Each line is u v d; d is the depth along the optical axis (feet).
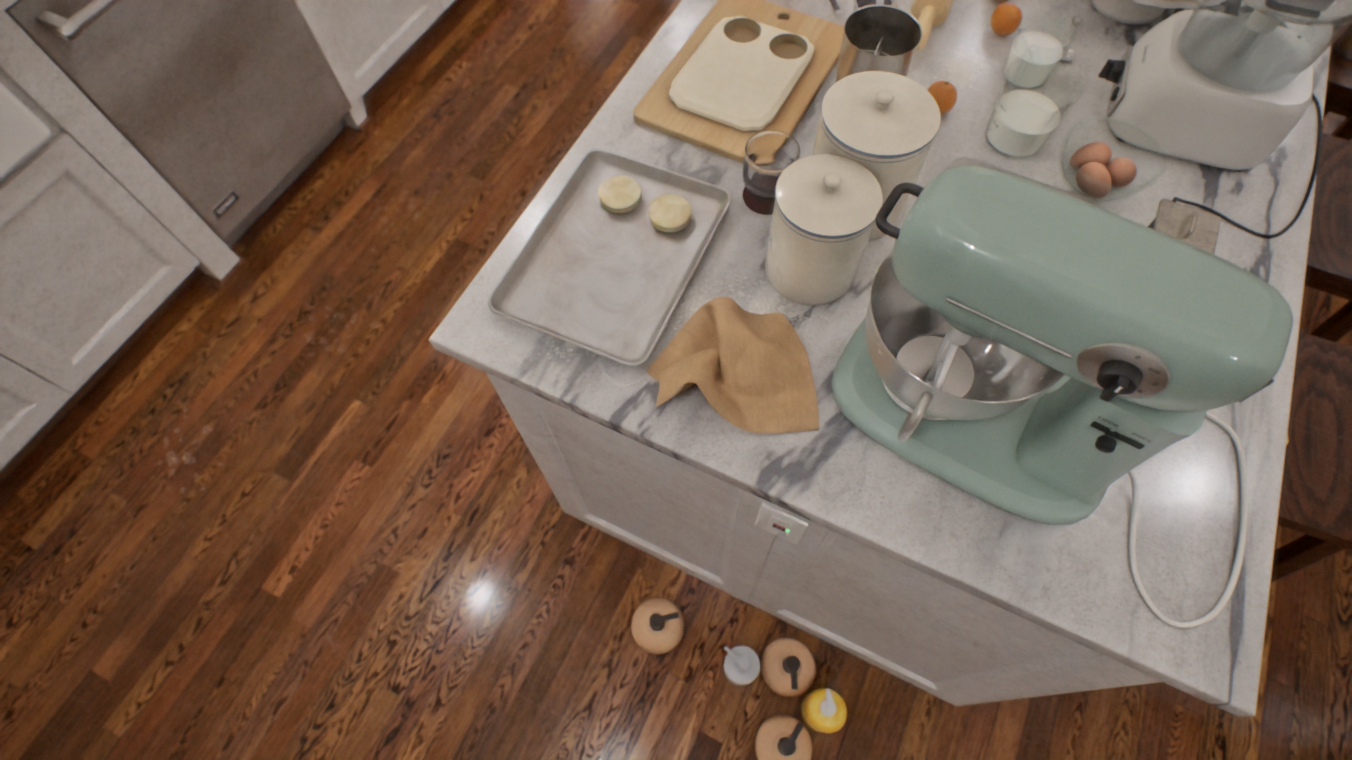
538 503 6.005
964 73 4.030
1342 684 5.236
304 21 6.776
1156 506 2.866
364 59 7.669
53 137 5.331
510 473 6.134
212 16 5.967
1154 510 2.859
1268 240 3.456
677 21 4.295
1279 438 2.988
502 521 5.940
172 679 5.429
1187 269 2.030
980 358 2.955
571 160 3.796
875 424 2.943
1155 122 3.551
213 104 6.276
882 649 4.918
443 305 6.946
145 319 6.867
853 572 3.737
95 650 5.538
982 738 5.126
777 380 3.090
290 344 6.780
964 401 2.430
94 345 6.169
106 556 5.877
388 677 5.402
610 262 3.477
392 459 6.217
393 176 7.733
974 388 2.906
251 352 6.749
